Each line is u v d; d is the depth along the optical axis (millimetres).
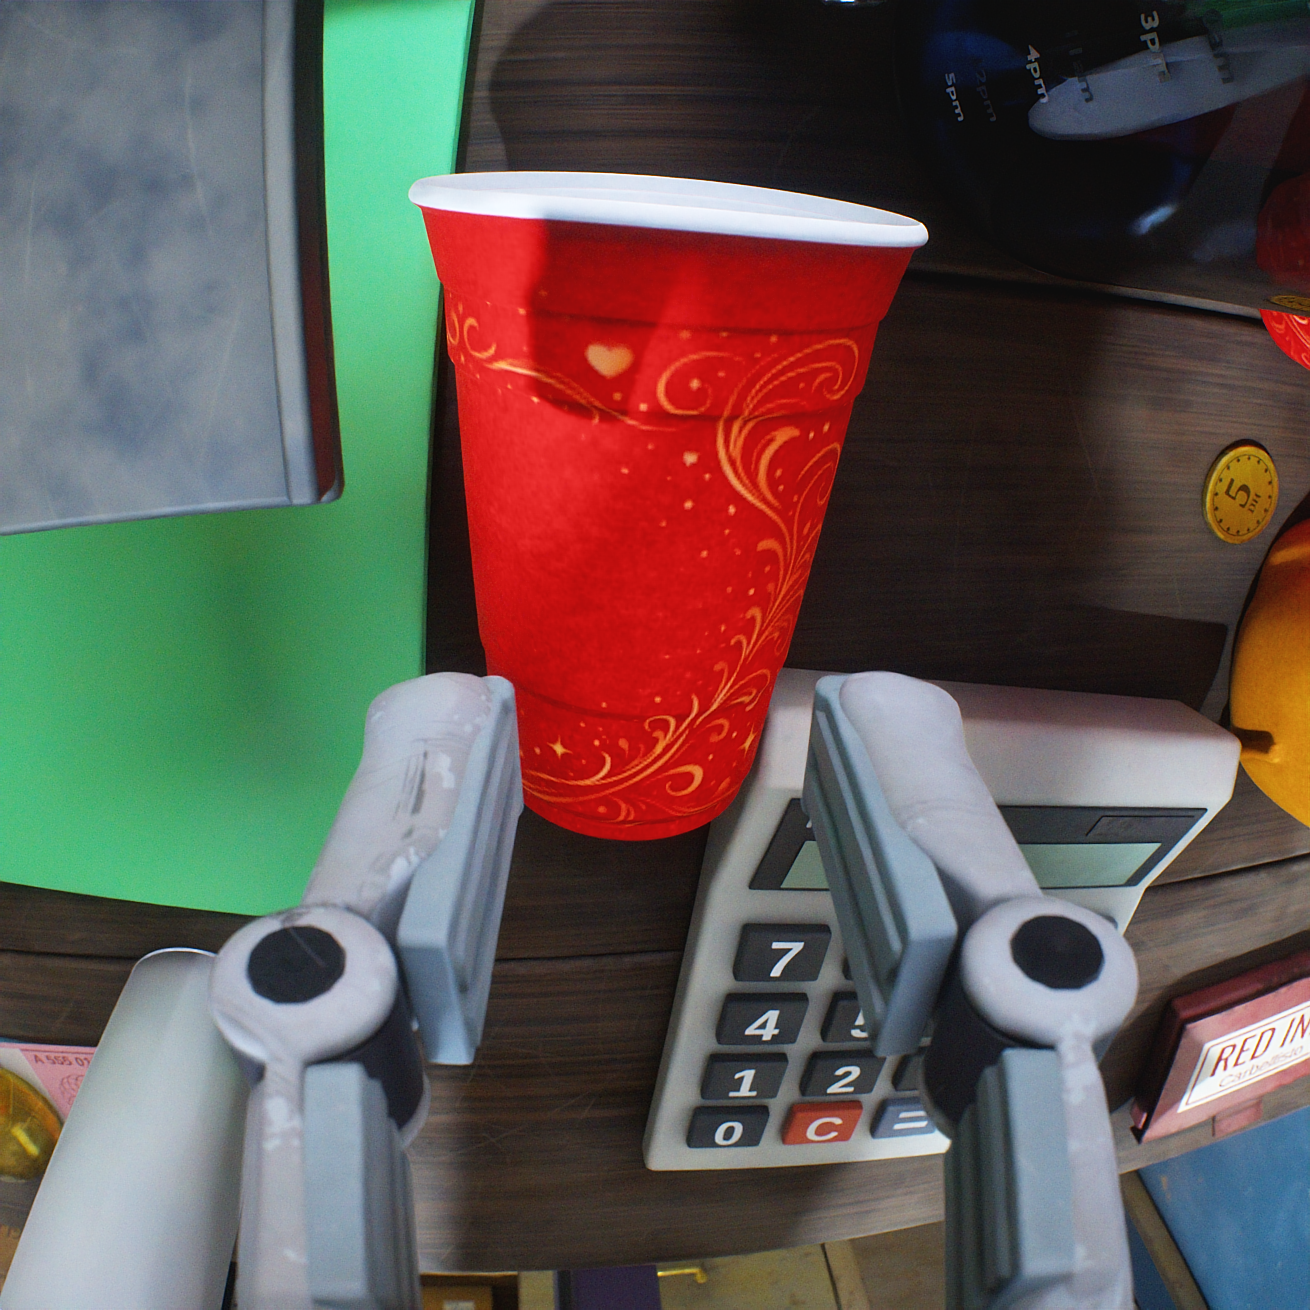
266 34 59
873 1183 305
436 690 84
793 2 155
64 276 71
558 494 132
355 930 60
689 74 161
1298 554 204
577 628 144
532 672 154
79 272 71
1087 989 54
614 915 239
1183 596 218
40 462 77
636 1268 763
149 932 230
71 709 191
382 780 75
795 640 212
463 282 122
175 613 185
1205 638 224
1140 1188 1472
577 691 151
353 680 195
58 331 73
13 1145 233
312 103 66
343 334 166
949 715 82
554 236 107
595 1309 712
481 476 142
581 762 161
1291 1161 1078
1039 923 59
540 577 142
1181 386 195
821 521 152
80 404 76
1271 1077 293
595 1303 718
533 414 127
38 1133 243
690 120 165
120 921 228
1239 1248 1154
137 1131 172
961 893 65
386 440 176
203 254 72
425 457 178
